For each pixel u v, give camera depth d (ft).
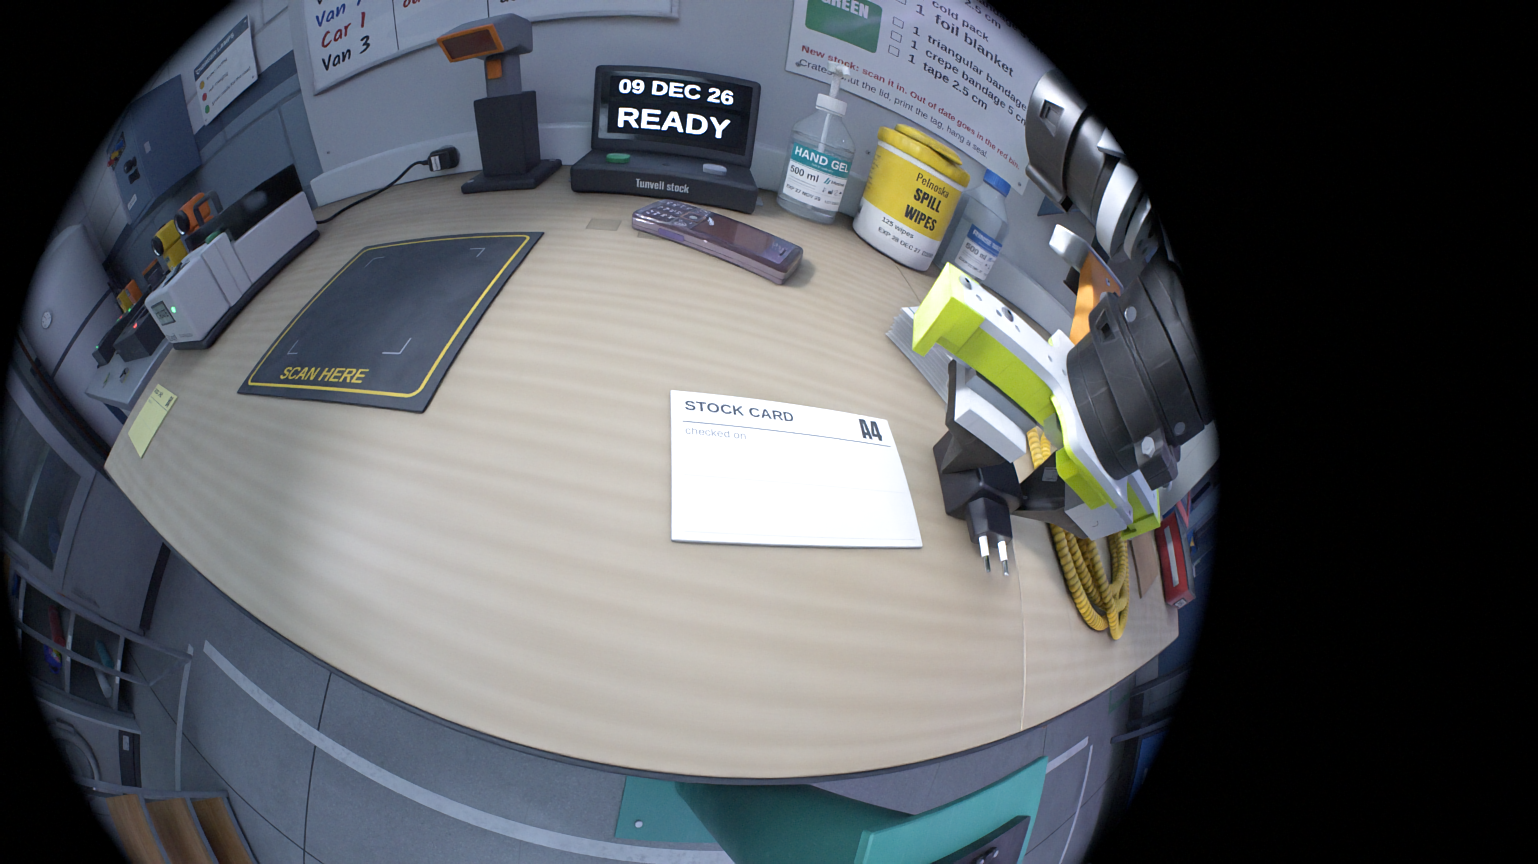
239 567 0.453
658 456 0.559
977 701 0.347
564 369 0.643
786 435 0.571
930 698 0.367
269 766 2.125
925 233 0.830
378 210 1.186
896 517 0.501
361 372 0.648
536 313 0.723
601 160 1.026
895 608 0.440
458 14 0.624
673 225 0.849
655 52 0.834
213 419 0.624
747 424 0.580
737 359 0.662
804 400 0.619
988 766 1.977
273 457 0.562
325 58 0.635
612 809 2.351
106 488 1.785
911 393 0.648
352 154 1.264
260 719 2.372
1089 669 0.291
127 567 2.148
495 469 0.547
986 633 0.400
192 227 0.861
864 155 0.976
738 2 0.527
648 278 0.789
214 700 2.323
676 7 0.602
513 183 1.104
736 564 0.481
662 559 0.485
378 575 0.466
